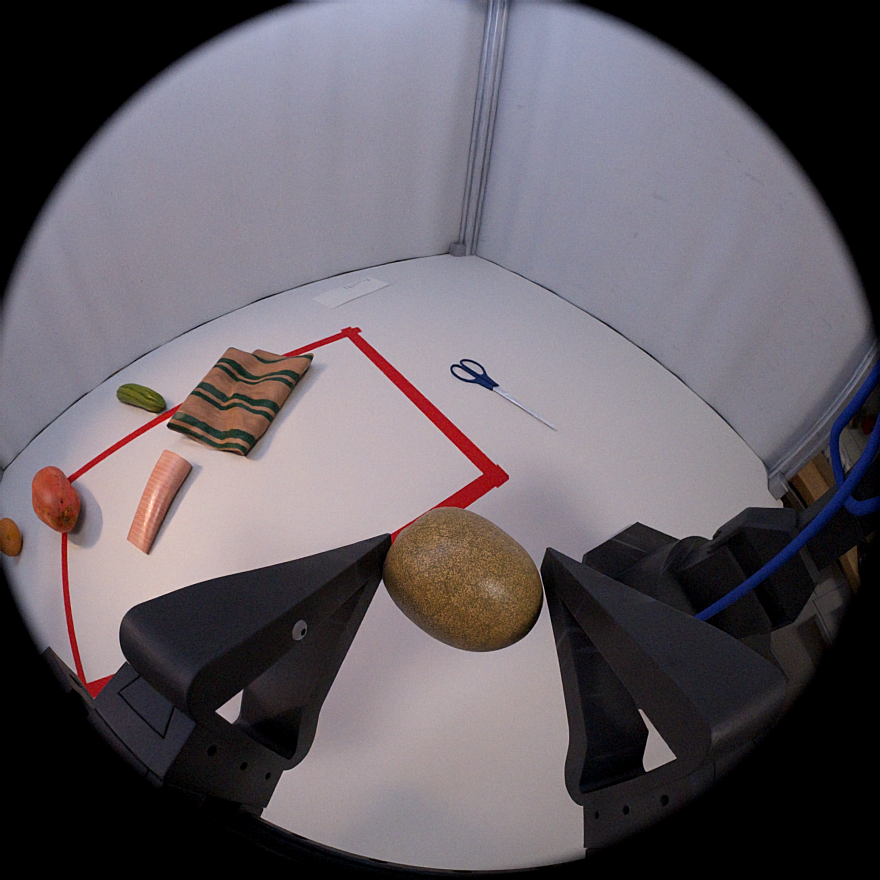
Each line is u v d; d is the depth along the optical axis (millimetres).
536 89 349
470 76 377
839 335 145
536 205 580
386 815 96
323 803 96
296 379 373
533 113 406
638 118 257
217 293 484
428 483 312
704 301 386
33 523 155
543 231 607
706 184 251
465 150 566
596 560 255
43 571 126
